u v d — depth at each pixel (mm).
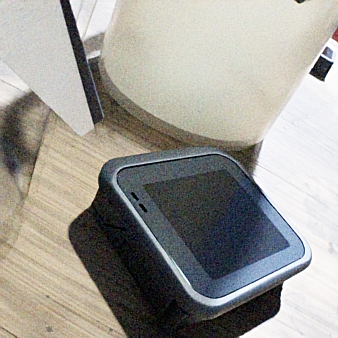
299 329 131
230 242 123
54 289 114
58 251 123
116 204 121
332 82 332
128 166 131
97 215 130
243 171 150
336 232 176
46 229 127
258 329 126
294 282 146
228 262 117
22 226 125
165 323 112
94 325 110
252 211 136
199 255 115
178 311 107
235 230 127
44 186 139
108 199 123
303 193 188
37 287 112
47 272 117
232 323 124
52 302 111
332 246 168
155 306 115
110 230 126
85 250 127
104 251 129
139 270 118
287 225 138
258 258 122
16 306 106
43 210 132
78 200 140
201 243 119
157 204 124
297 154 213
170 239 116
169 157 141
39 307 108
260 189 146
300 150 217
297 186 191
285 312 134
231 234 125
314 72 330
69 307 111
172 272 108
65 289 115
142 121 184
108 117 178
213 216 128
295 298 140
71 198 139
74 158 153
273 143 211
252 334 124
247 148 197
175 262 111
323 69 324
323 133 245
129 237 119
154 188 128
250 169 186
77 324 109
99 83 195
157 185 130
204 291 107
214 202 133
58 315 109
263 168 191
